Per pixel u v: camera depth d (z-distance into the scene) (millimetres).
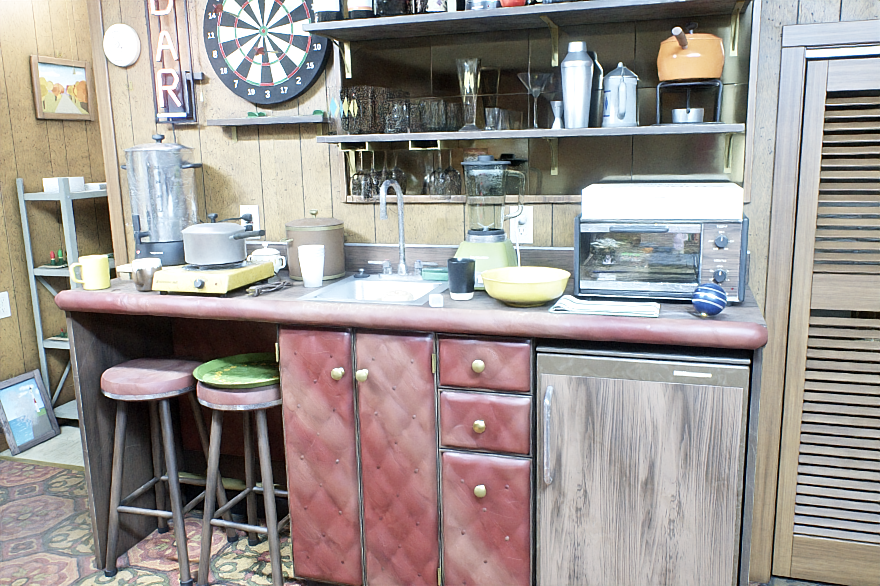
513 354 1814
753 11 1950
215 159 2549
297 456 2065
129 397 2196
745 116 2013
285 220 2512
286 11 2323
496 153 2241
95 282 2231
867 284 2016
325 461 2036
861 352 2072
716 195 1738
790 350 2109
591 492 1814
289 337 1996
